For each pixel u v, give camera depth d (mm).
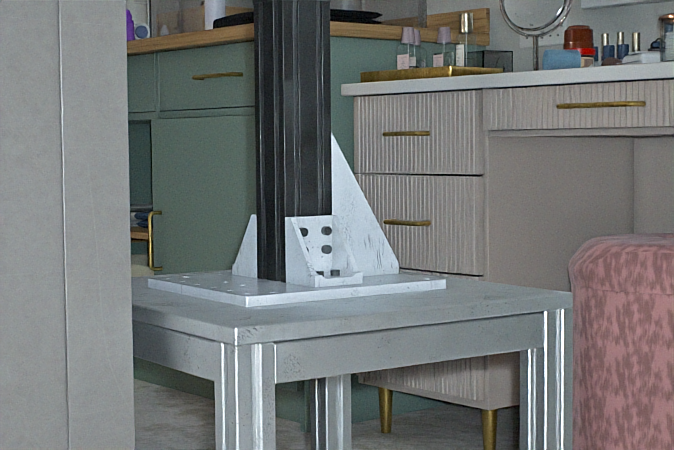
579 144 2561
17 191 1099
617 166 2643
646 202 2658
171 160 3057
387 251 1396
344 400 1633
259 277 1367
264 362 1085
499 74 2316
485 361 2419
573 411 2284
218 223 2912
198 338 1129
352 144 2779
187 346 1146
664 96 2050
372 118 2613
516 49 2996
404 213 2555
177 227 3051
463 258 2427
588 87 2170
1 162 1088
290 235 1311
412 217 2536
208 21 2971
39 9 1105
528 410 1300
